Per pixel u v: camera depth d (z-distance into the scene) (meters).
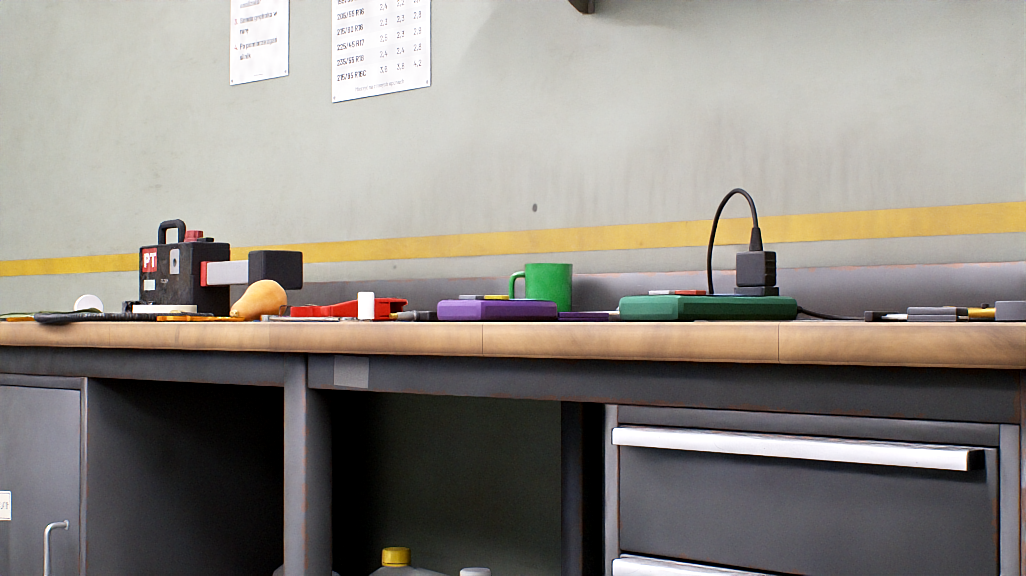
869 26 2.258
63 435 2.615
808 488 1.554
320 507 2.150
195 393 2.707
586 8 2.648
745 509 1.608
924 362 1.412
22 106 4.085
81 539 2.567
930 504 1.457
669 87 2.523
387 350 1.949
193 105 3.510
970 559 1.427
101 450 2.579
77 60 3.884
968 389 1.431
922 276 2.164
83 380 2.570
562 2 2.696
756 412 1.601
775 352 1.529
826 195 2.306
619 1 2.603
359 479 3.072
